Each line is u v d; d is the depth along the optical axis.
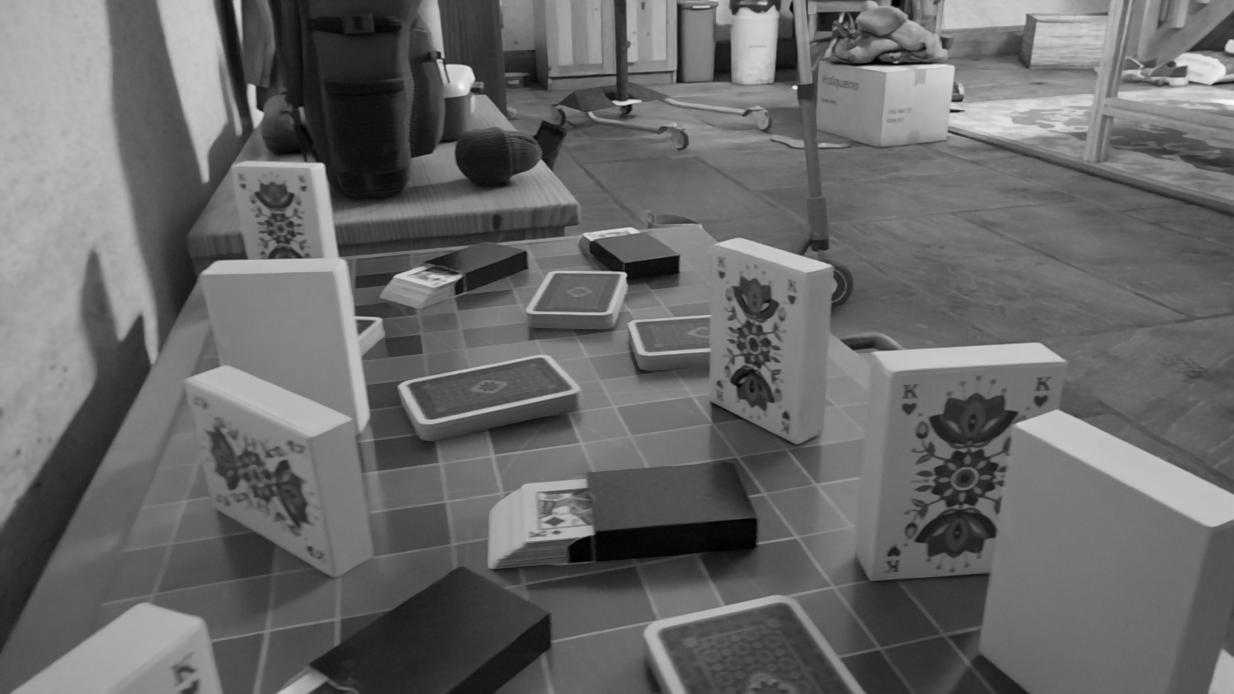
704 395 0.528
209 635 0.351
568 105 3.935
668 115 4.228
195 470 0.464
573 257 0.772
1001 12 5.953
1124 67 4.979
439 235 0.874
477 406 0.498
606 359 0.578
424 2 1.423
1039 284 2.039
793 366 0.459
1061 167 3.076
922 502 0.357
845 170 3.115
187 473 0.461
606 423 0.499
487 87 2.100
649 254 0.724
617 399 0.526
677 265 0.726
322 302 0.463
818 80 3.727
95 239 0.664
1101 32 5.222
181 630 0.214
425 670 0.308
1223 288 1.992
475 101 1.519
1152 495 0.257
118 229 0.720
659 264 0.720
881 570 0.368
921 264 2.189
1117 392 1.547
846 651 0.334
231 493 0.414
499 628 0.327
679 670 0.312
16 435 0.498
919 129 3.465
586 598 0.365
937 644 0.337
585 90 3.952
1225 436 1.407
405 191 0.951
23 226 0.541
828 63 3.644
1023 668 0.314
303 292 0.461
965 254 2.252
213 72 1.212
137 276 0.755
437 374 0.563
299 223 0.697
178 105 0.983
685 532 0.385
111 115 0.740
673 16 5.032
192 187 0.999
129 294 0.727
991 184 2.881
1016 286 2.029
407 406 0.507
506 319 0.645
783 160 3.278
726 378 0.502
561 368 0.541
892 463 0.349
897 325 1.839
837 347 0.593
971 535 0.365
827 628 0.346
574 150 3.539
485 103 1.497
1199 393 1.538
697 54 5.178
